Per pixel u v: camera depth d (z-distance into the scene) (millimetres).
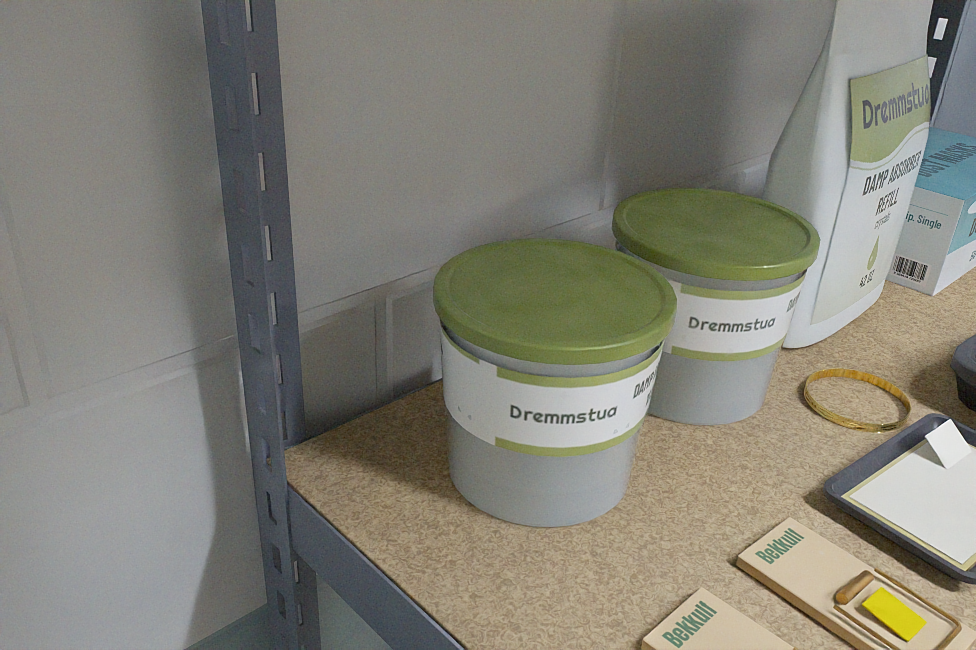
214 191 438
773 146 818
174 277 442
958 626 399
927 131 639
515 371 407
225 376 487
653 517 469
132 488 474
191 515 509
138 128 400
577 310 427
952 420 542
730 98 735
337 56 457
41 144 374
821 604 411
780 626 407
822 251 590
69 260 401
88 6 365
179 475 492
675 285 499
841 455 525
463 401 438
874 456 506
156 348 450
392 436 521
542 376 404
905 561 448
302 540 484
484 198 575
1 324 392
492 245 487
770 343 523
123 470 465
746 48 722
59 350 415
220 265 457
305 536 479
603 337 405
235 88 378
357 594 451
